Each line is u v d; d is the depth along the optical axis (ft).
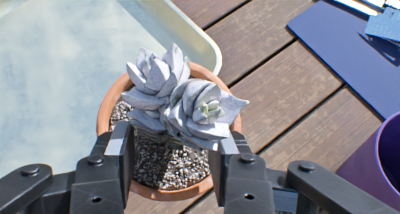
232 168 0.369
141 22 1.327
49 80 1.228
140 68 0.442
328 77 1.244
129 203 1.069
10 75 1.235
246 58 1.274
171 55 0.437
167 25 1.309
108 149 0.411
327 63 1.256
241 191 0.297
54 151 1.126
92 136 1.147
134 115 0.467
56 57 1.265
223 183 0.422
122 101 0.606
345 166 1.004
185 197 0.554
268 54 1.282
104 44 1.288
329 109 1.196
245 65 1.263
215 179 0.457
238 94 1.216
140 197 1.076
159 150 0.589
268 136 1.156
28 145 1.134
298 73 1.250
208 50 1.223
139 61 0.440
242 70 1.254
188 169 0.586
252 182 0.311
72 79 1.230
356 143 1.148
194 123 0.421
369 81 1.228
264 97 1.212
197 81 0.416
